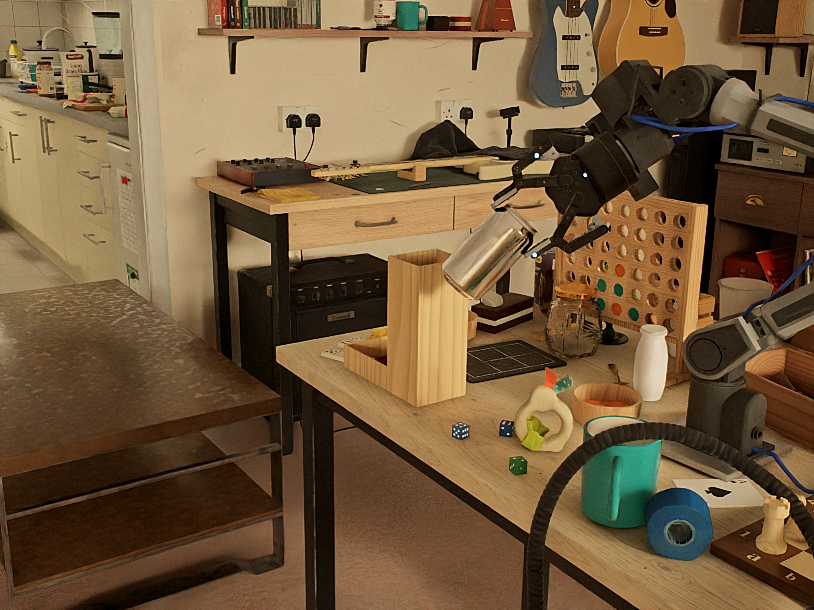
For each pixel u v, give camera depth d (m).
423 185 2.901
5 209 5.669
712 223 4.285
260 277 2.996
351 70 3.293
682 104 1.073
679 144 3.822
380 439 1.355
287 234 2.662
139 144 2.955
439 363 1.294
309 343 1.545
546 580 1.934
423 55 3.437
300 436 2.978
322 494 1.570
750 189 3.927
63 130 4.193
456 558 2.305
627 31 3.711
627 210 4.211
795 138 1.005
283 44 3.133
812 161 3.738
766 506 0.913
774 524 0.914
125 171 3.428
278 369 2.764
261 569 2.237
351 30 3.026
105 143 3.664
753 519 1.007
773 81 4.252
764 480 0.936
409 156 3.511
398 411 1.276
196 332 3.214
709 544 0.957
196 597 2.141
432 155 3.303
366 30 3.062
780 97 1.048
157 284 3.082
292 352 1.502
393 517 2.495
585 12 3.622
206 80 3.020
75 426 1.963
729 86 1.049
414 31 3.153
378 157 3.438
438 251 1.332
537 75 3.563
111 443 1.933
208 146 3.077
